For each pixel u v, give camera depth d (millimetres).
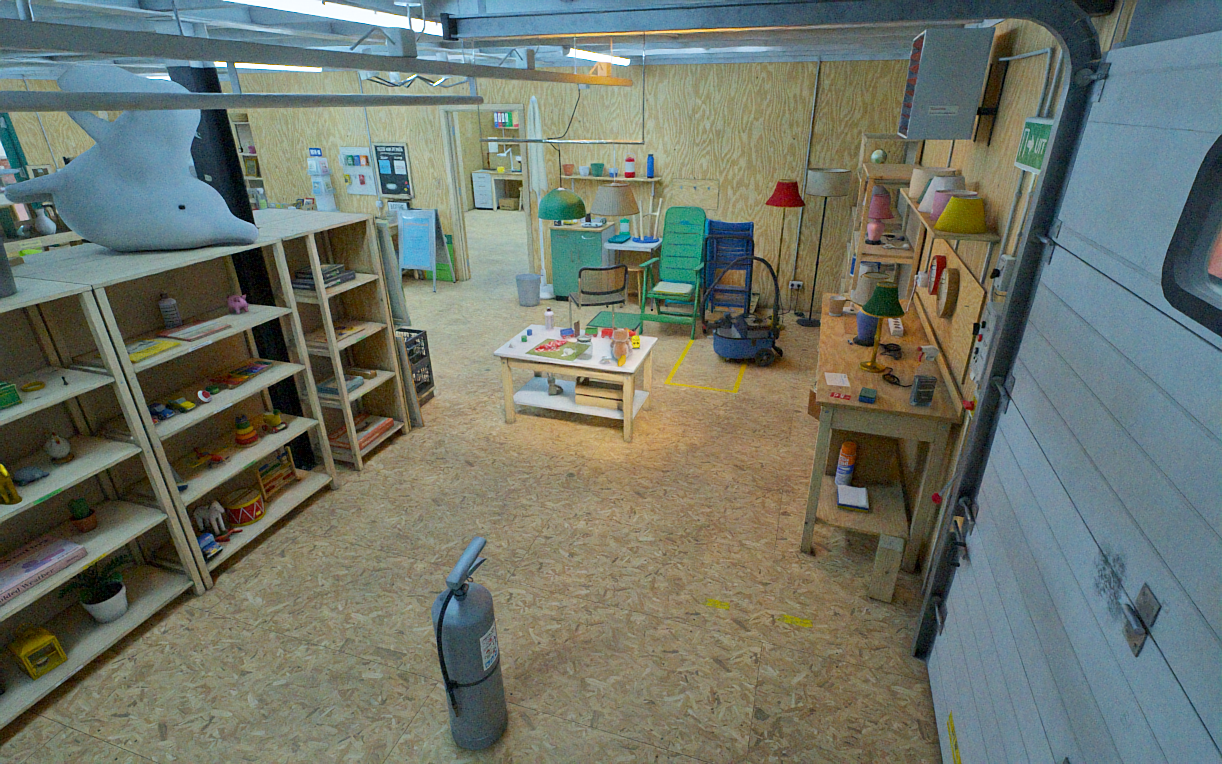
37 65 6747
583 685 2430
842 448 3256
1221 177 1065
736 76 5972
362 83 7202
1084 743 1237
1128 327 1270
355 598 2860
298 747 2201
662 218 6758
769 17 1831
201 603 2835
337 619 2744
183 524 2748
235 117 10339
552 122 6702
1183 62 1204
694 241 6153
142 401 2508
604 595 2871
